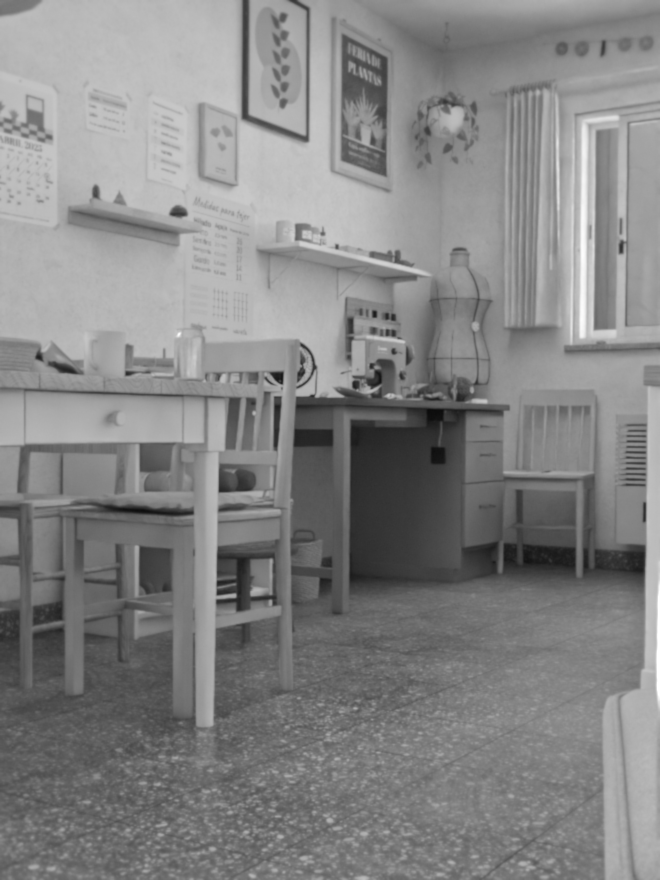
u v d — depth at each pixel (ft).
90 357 7.432
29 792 6.851
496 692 9.516
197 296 14.105
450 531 16.121
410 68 18.436
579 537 16.750
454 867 5.738
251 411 13.743
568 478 16.775
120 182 12.959
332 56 16.509
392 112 17.823
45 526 12.103
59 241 12.204
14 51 11.654
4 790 6.885
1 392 6.708
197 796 6.801
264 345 9.710
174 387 7.680
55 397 7.060
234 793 6.861
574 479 16.806
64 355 7.905
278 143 15.470
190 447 8.334
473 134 17.643
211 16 14.251
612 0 16.894
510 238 18.170
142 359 12.034
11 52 11.622
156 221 12.922
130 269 13.116
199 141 14.077
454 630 12.386
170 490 10.177
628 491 17.112
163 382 7.588
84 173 12.492
